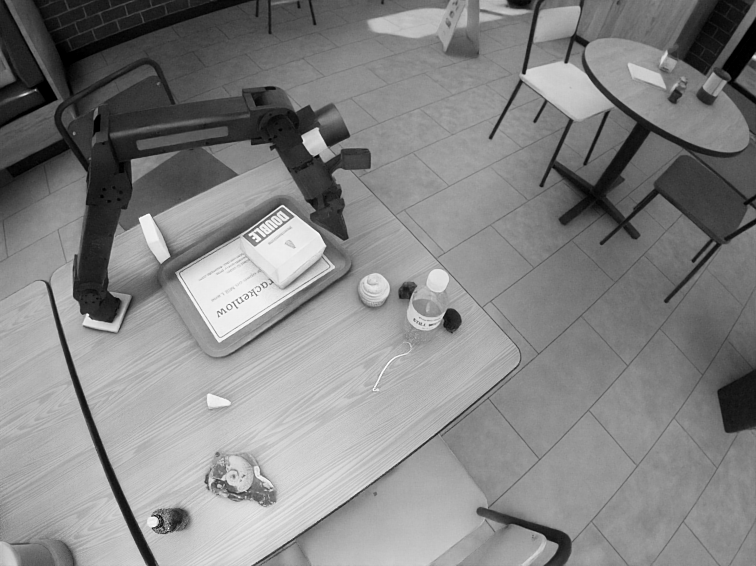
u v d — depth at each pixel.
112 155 0.449
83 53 2.557
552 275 1.766
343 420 0.680
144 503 0.579
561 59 2.861
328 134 0.590
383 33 2.842
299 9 3.020
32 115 1.740
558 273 1.774
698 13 2.220
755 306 1.749
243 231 0.873
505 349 0.766
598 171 2.171
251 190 0.940
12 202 1.822
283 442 0.654
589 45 1.503
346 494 0.616
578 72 1.904
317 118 0.583
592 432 1.401
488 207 1.954
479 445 1.367
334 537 0.815
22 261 1.637
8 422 0.616
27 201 1.829
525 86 2.581
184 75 2.445
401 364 0.740
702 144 1.204
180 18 2.847
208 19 2.900
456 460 0.915
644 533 1.200
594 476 1.313
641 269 1.820
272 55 2.598
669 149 2.373
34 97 1.683
